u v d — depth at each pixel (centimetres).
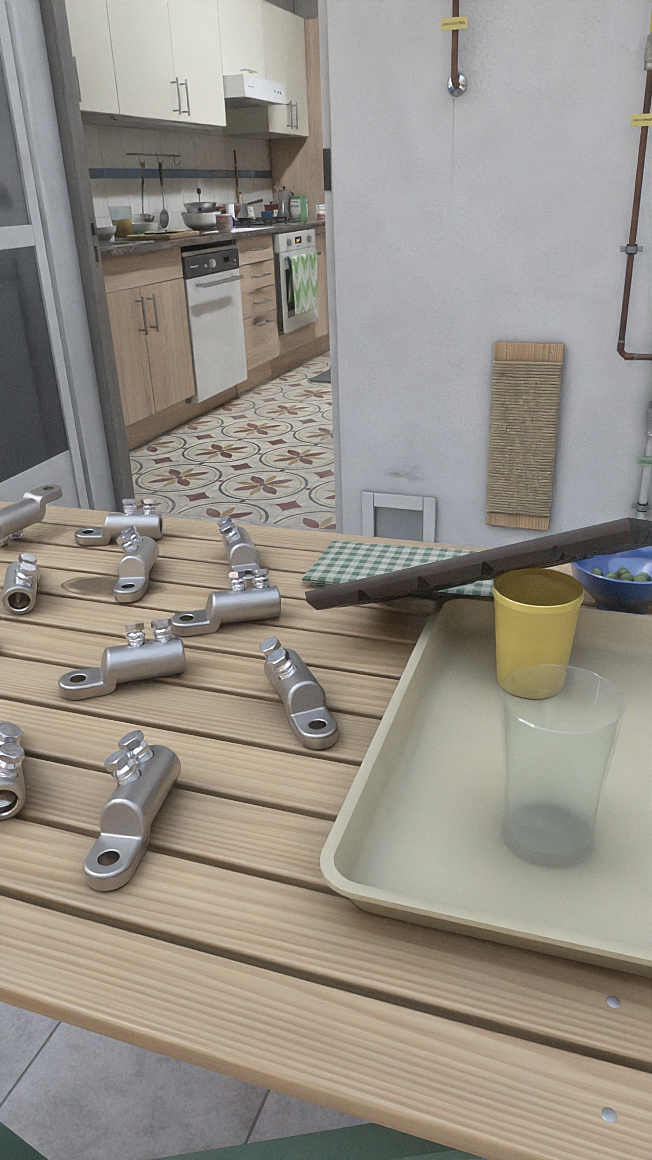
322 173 594.2
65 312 263.9
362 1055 39.3
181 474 355.0
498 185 201.1
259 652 74.3
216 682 70.0
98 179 422.9
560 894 47.3
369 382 233.7
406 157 205.7
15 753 54.5
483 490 235.3
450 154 201.9
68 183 261.1
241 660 73.1
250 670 71.6
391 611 80.7
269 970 43.9
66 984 43.5
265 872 50.6
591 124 189.0
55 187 256.8
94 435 291.1
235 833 53.4
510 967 43.5
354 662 72.2
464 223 207.4
